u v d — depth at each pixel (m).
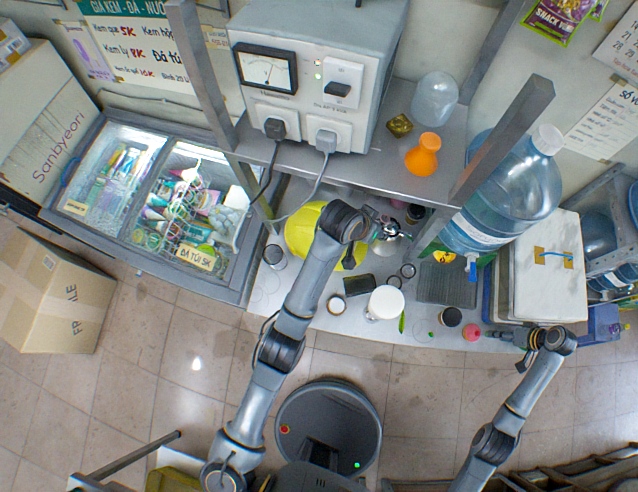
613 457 1.426
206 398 1.063
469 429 1.417
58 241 0.989
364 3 0.410
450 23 0.573
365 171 0.560
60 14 0.394
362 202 1.064
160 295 1.212
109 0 0.415
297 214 0.823
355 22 0.378
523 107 0.341
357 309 0.883
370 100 0.430
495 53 0.588
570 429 1.542
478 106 0.780
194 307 1.271
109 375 0.851
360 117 0.465
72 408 0.641
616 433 1.583
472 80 0.661
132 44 0.563
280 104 0.447
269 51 0.339
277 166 0.513
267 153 0.512
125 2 0.437
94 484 0.294
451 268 1.023
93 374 0.801
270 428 1.116
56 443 0.500
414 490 1.097
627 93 0.654
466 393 1.526
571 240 0.949
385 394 1.405
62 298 0.679
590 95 0.688
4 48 0.288
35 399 0.538
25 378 0.552
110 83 0.699
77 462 0.515
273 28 0.328
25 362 0.588
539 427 1.511
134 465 0.672
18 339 0.434
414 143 0.627
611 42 0.540
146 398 0.903
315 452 0.879
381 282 0.949
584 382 1.742
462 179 0.517
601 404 1.683
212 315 1.294
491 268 1.013
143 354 1.014
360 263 0.955
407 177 0.582
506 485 1.265
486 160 0.443
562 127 0.806
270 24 0.330
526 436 1.463
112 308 1.033
